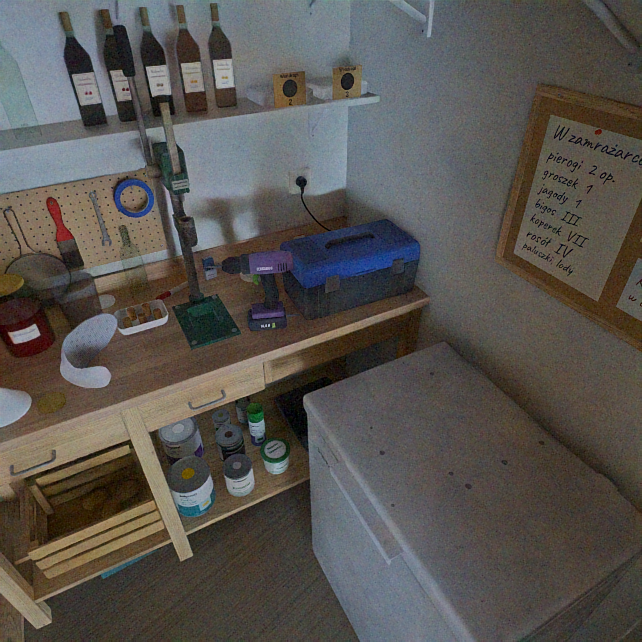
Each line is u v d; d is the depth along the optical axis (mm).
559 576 853
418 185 1415
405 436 1113
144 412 1236
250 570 1692
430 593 858
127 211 1408
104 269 1542
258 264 1258
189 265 1368
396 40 1312
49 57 1177
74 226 1410
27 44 1143
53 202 1312
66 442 1171
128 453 1735
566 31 882
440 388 1235
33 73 1179
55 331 1403
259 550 1750
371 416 1163
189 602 1608
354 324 1420
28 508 1513
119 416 1205
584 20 846
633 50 767
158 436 1805
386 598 1107
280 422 2027
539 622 798
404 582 971
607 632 1246
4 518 1755
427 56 1224
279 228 1772
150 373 1253
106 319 1275
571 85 905
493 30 1023
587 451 1133
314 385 2127
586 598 905
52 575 1501
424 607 914
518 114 1031
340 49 1512
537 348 1181
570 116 914
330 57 1511
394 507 968
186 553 1707
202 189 1551
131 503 1716
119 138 1173
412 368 1298
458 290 1392
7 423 1115
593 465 1128
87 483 1726
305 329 1394
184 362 1286
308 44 1457
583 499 975
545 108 956
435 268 1460
